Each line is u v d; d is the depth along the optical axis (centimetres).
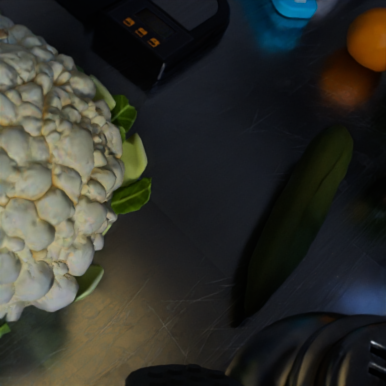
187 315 34.3
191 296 35.1
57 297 25.0
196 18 46.6
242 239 38.6
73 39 43.5
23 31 28.9
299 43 52.3
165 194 38.5
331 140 40.8
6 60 25.2
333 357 23.6
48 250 24.3
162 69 43.0
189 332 33.8
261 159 43.1
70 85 27.7
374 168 46.6
